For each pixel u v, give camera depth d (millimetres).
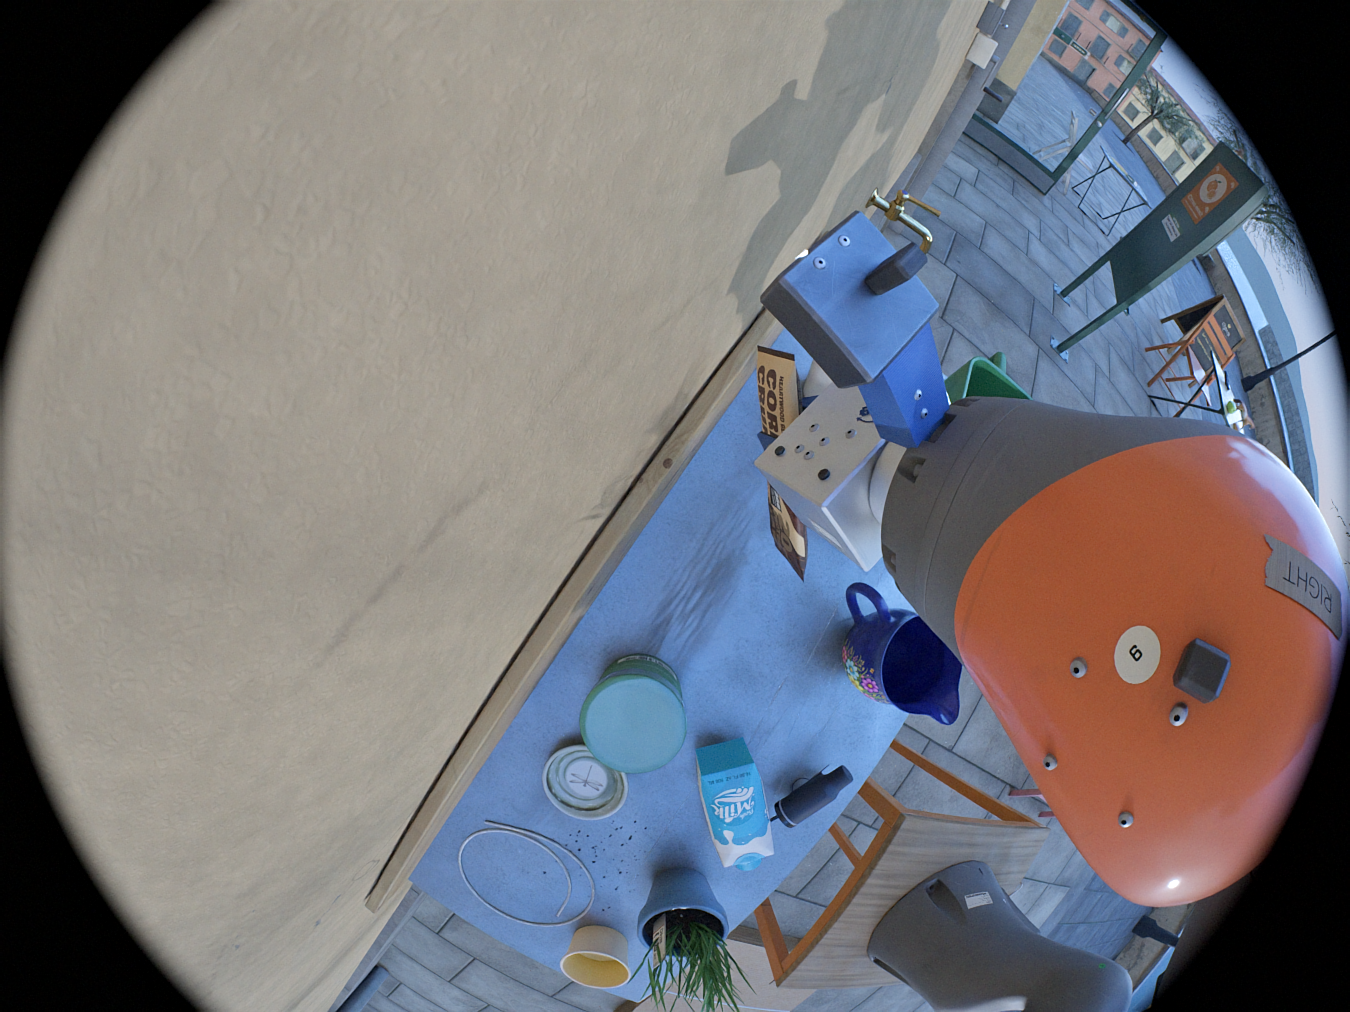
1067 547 70
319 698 100
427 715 212
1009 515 91
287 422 55
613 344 167
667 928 303
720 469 470
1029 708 75
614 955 310
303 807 106
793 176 210
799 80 120
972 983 171
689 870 381
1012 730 85
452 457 114
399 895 531
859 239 101
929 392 124
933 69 320
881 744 418
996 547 93
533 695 423
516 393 126
